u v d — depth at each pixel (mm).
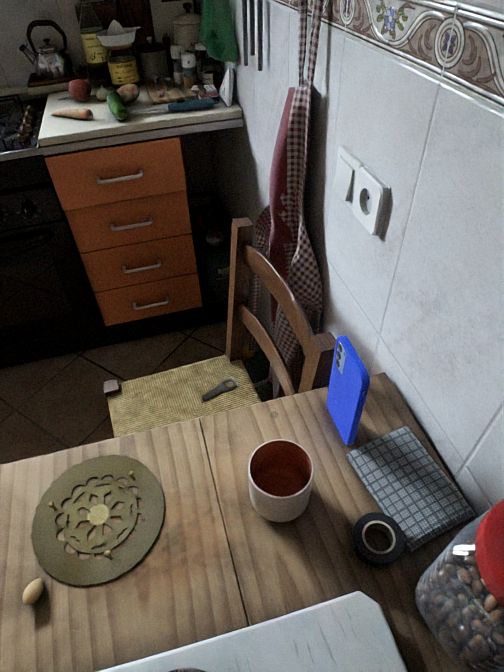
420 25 471
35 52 1459
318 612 461
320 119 787
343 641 441
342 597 472
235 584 511
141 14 1509
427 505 560
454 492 571
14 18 1443
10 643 468
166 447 644
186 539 550
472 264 483
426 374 627
